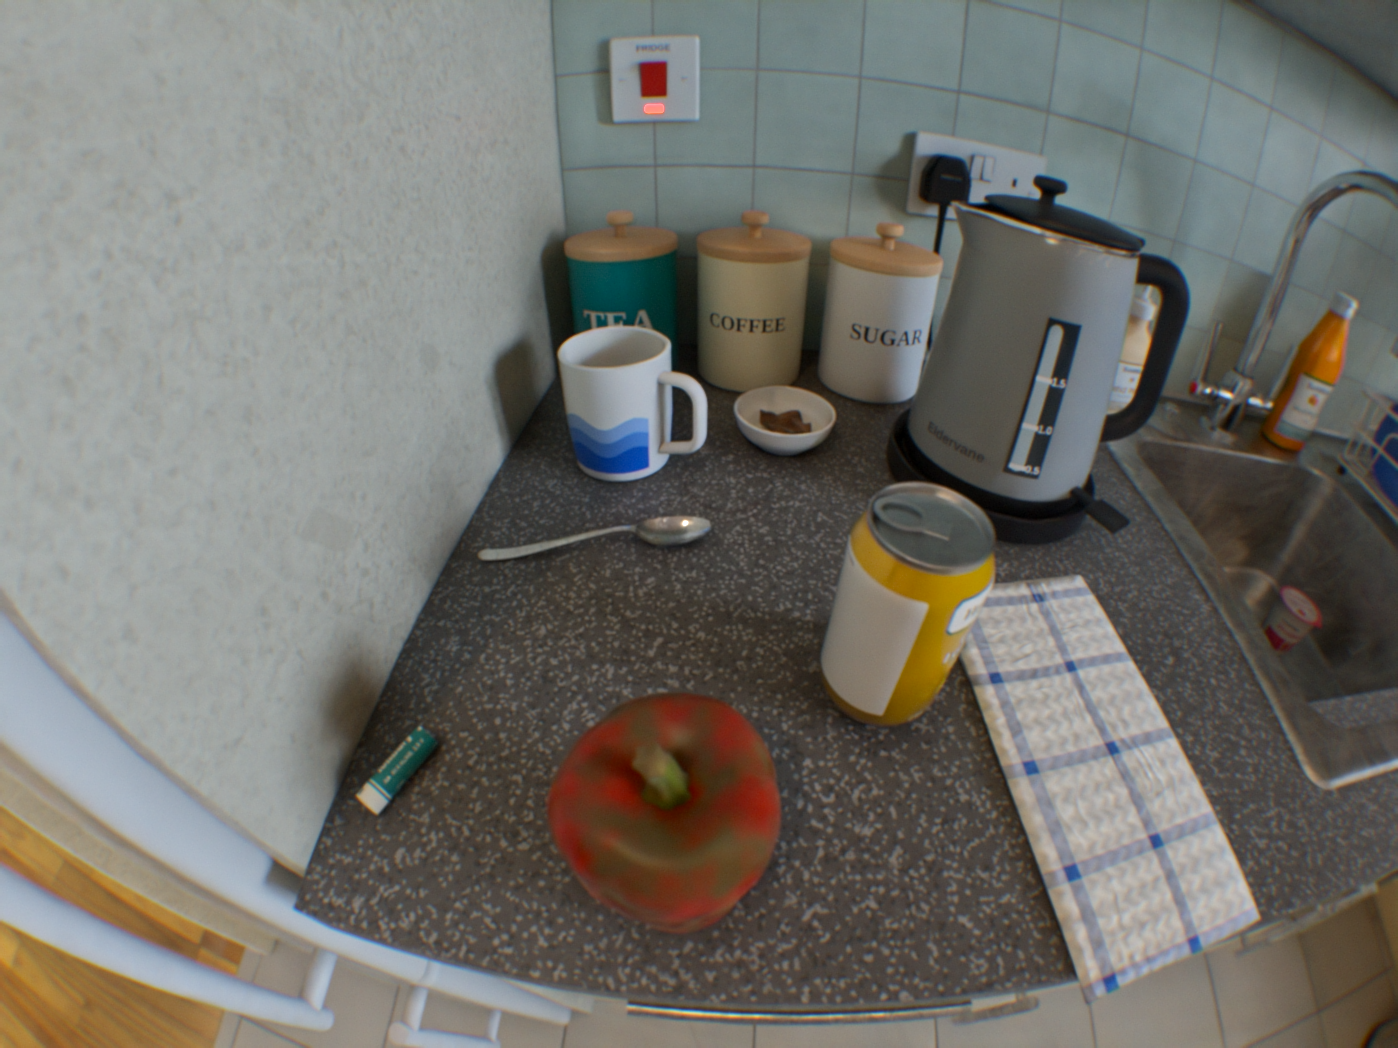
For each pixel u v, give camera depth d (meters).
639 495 0.428
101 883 0.798
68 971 0.608
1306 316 0.490
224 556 0.178
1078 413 0.334
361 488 0.272
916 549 0.218
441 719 0.283
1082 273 0.282
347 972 0.811
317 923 0.245
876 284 0.464
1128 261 0.278
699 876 0.153
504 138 0.380
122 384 0.124
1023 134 0.449
